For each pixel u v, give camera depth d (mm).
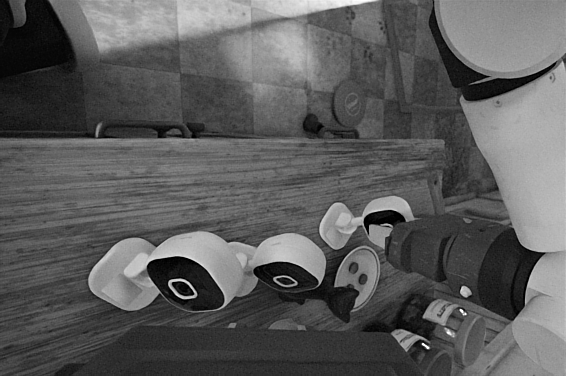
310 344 138
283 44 1383
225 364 120
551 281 340
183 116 1152
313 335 147
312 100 1521
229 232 441
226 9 1206
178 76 1126
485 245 390
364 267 632
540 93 250
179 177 389
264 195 470
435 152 763
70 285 332
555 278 342
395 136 1968
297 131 1486
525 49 202
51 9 752
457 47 216
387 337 155
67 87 934
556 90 254
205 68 1182
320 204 544
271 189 477
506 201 308
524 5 192
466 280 396
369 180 619
